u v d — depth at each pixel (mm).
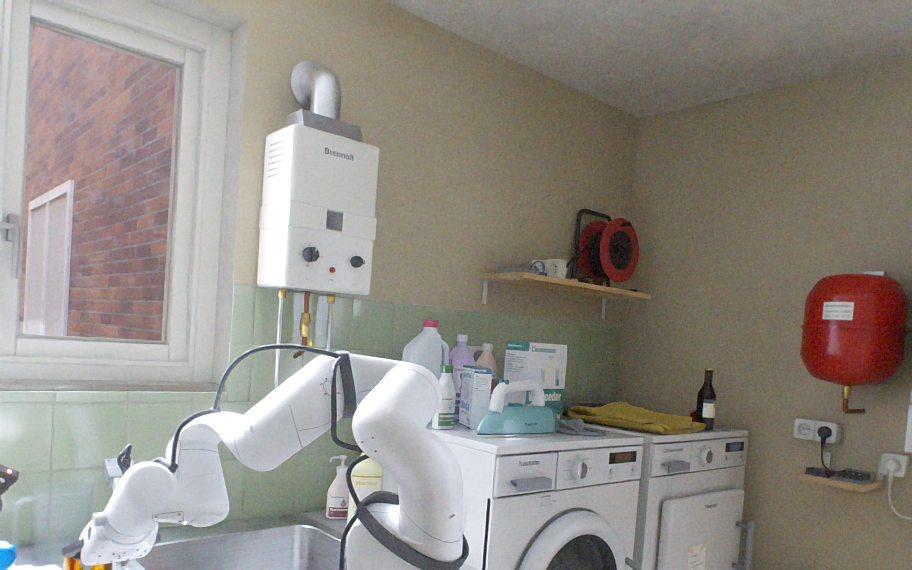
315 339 1946
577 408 2279
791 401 2362
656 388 2761
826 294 2022
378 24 1999
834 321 1997
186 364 1815
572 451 1782
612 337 2851
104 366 1685
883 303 1944
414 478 835
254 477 1860
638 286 2836
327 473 2009
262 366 1848
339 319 1991
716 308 2577
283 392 881
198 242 1809
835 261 2267
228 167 1821
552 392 2151
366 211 1826
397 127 2073
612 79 2465
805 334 2097
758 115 2473
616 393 2902
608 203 2767
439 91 2165
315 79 1786
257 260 1819
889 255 2149
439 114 2172
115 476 1058
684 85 2472
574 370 2707
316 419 871
